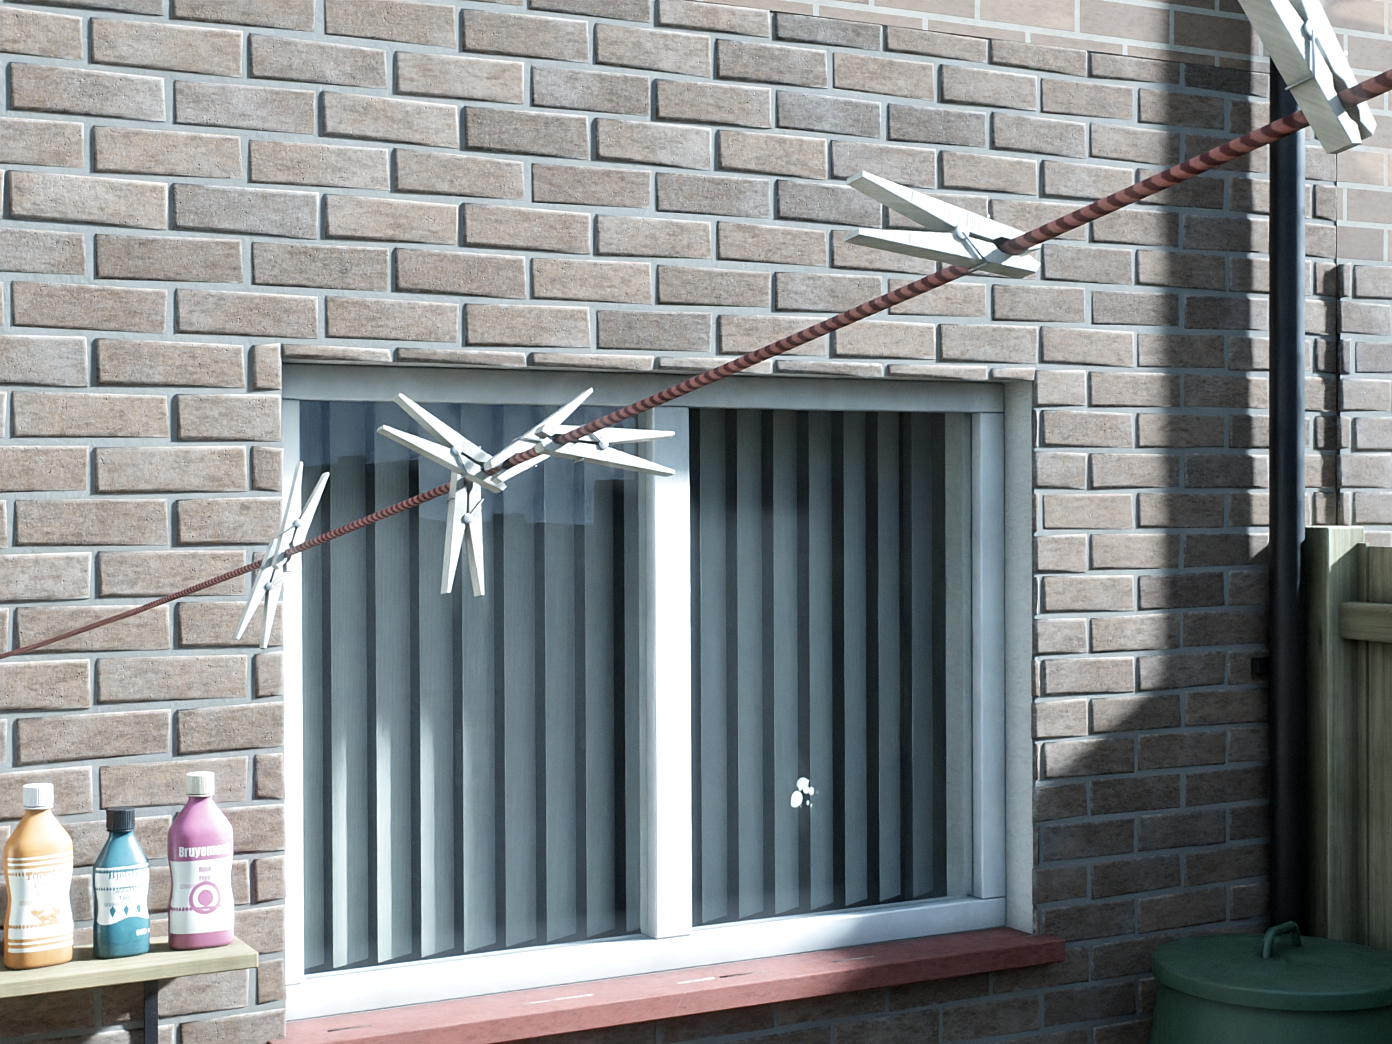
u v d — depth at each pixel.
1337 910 3.828
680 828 3.366
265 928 2.938
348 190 2.990
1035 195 3.600
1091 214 0.714
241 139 2.913
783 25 3.343
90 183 2.809
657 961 3.348
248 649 2.925
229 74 2.902
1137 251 3.713
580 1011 3.132
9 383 2.762
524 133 3.122
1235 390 3.830
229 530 2.907
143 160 2.844
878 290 3.441
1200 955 3.496
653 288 3.235
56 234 2.790
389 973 3.125
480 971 3.196
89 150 2.811
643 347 3.226
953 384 3.624
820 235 3.384
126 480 2.836
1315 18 0.614
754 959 3.440
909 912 3.589
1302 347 3.803
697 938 3.384
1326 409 3.942
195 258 2.882
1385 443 4.001
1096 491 3.674
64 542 2.798
